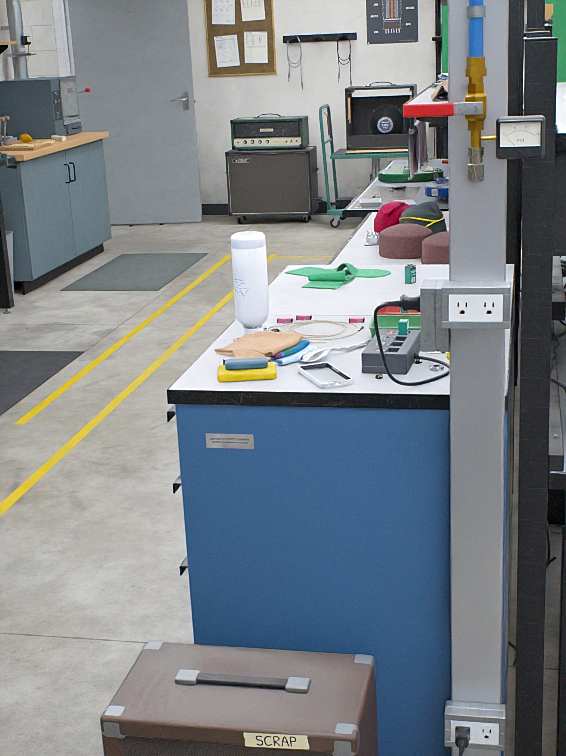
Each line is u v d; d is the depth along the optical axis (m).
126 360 5.646
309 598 2.143
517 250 4.681
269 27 9.411
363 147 8.985
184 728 1.895
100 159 8.267
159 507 3.872
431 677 2.142
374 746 2.073
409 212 4.049
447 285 1.814
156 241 8.854
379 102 9.066
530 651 2.087
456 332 1.869
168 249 8.502
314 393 2.014
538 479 1.986
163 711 1.930
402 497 2.044
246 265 2.316
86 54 9.293
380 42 9.281
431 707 2.161
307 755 1.873
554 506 3.501
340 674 2.015
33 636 3.073
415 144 3.753
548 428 1.955
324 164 8.919
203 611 2.198
